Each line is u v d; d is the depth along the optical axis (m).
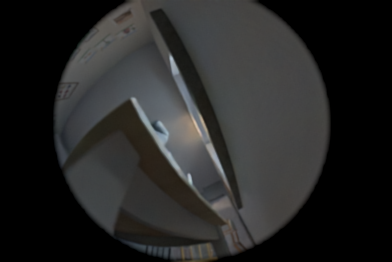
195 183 2.573
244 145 0.207
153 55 1.535
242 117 0.167
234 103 0.172
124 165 0.112
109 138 0.109
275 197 0.120
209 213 0.270
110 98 1.605
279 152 0.097
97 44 0.622
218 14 0.070
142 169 0.171
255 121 0.132
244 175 0.290
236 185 0.474
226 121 0.257
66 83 0.590
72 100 1.107
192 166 2.362
